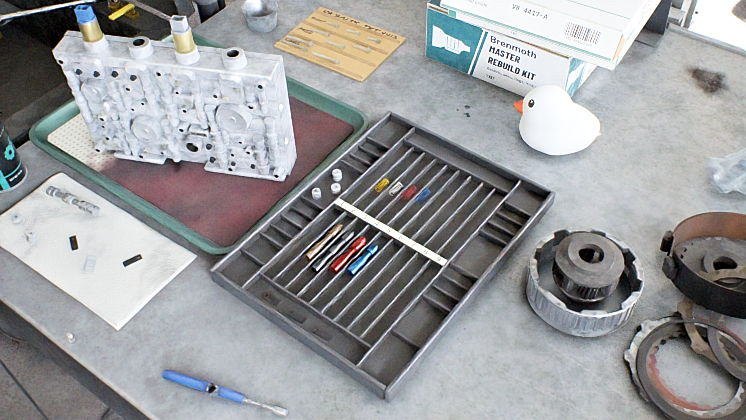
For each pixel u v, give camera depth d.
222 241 1.099
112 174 1.195
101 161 1.215
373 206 1.123
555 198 1.149
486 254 1.060
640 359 0.944
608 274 0.954
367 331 0.973
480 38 1.279
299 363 0.971
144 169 1.201
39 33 1.789
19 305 1.041
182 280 1.063
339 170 1.157
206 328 1.009
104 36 1.077
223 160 1.170
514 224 1.089
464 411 0.921
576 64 1.240
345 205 1.111
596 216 1.123
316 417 0.921
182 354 0.983
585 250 0.995
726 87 1.311
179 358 0.980
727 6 3.044
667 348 0.973
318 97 1.292
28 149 1.248
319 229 1.098
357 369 0.927
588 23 1.128
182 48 1.037
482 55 1.301
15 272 1.079
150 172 1.196
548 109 1.147
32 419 1.919
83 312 1.031
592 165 1.193
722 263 1.060
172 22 1.015
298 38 1.418
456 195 1.134
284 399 0.937
